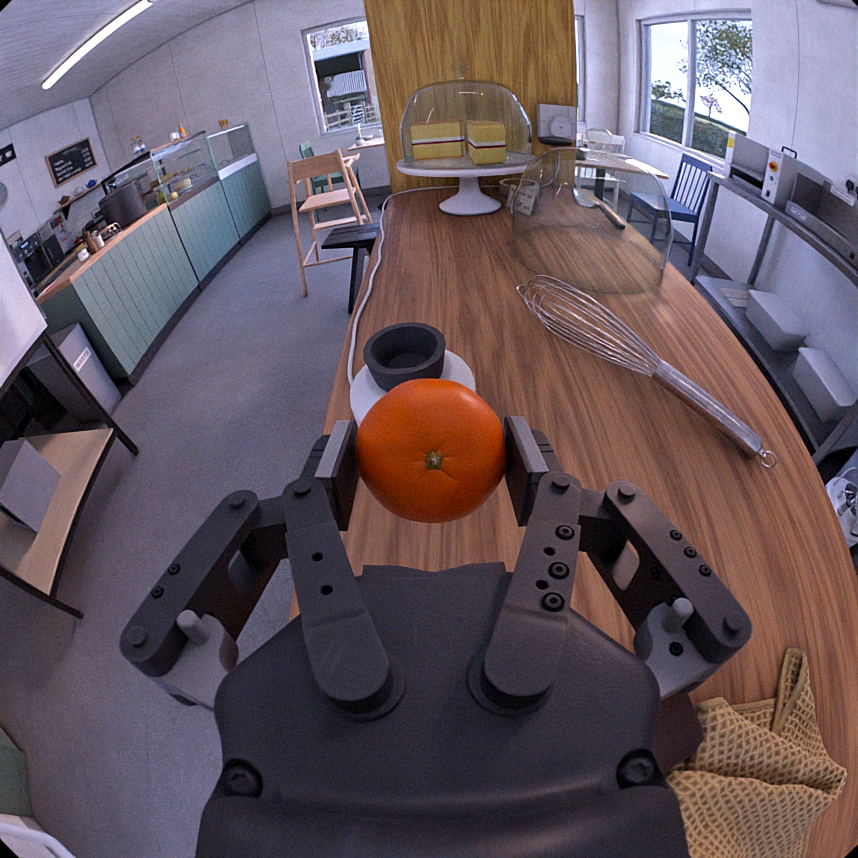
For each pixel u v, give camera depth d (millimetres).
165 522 1283
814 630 145
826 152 689
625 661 52
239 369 1873
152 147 2783
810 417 1025
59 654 820
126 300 1778
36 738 469
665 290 435
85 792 401
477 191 641
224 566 77
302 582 65
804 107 652
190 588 66
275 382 1762
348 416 333
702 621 55
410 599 69
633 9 1489
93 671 814
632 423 297
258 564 97
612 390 324
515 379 343
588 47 2194
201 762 671
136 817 424
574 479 99
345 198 1936
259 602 1068
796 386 1142
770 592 179
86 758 529
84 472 1203
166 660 52
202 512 1308
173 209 2097
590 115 2874
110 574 1115
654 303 414
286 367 1828
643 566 77
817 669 123
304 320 2100
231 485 1384
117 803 436
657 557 72
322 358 1838
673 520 236
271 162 3330
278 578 1124
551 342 374
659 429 290
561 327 389
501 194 733
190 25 1585
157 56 1802
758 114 1045
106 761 559
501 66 549
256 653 56
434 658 57
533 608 59
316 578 66
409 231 607
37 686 668
